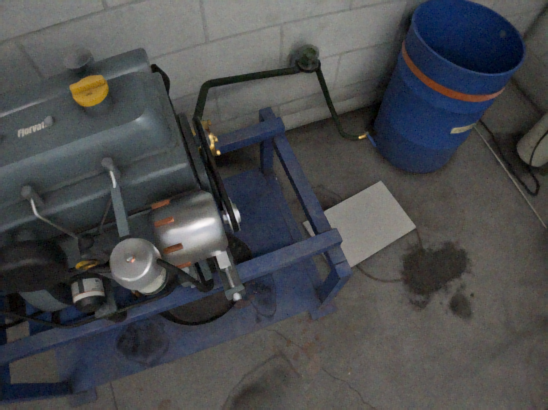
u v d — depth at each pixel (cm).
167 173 56.2
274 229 134.1
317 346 125.8
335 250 94.3
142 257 47.8
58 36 87.9
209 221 55.7
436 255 141.0
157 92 59.9
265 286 124.5
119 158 54.8
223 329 117.8
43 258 49.3
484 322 128.5
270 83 136.4
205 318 119.0
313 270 127.5
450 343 125.4
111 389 118.1
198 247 56.0
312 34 122.2
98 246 60.5
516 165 160.8
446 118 123.1
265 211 137.3
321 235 92.0
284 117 158.3
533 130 152.0
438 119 124.8
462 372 120.5
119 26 92.9
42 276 51.0
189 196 58.6
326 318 130.4
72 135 50.9
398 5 123.4
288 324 129.5
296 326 129.2
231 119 146.2
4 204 52.1
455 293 133.9
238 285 61.7
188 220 55.3
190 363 123.0
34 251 48.8
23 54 87.7
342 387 119.4
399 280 136.6
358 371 121.8
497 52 123.5
